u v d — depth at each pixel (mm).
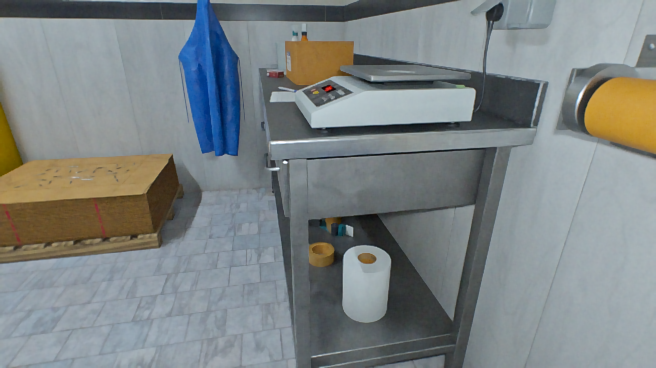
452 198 883
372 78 688
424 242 1365
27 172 2051
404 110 716
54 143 2278
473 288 959
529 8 699
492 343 983
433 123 795
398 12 1451
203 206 2373
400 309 1173
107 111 2265
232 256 1829
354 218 1768
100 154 2359
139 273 1695
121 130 2326
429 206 879
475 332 1062
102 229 1812
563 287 729
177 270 1717
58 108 2203
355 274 1059
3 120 2136
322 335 1070
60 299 1525
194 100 2281
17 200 1698
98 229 1807
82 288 1592
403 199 855
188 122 2385
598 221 641
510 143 762
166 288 1593
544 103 744
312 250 1440
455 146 738
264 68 2260
